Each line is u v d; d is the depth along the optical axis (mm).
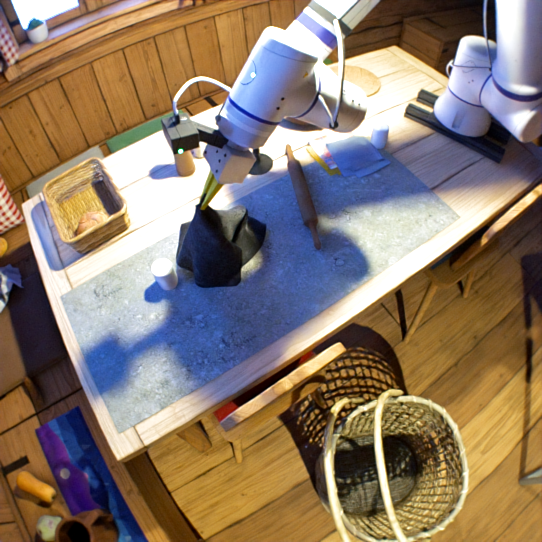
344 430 1254
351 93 663
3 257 1362
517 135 901
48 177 1530
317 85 611
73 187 1079
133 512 910
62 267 970
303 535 1237
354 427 1317
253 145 651
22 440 1005
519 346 1567
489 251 1305
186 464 1391
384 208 1027
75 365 830
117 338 862
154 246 989
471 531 1181
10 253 1370
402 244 967
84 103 1492
